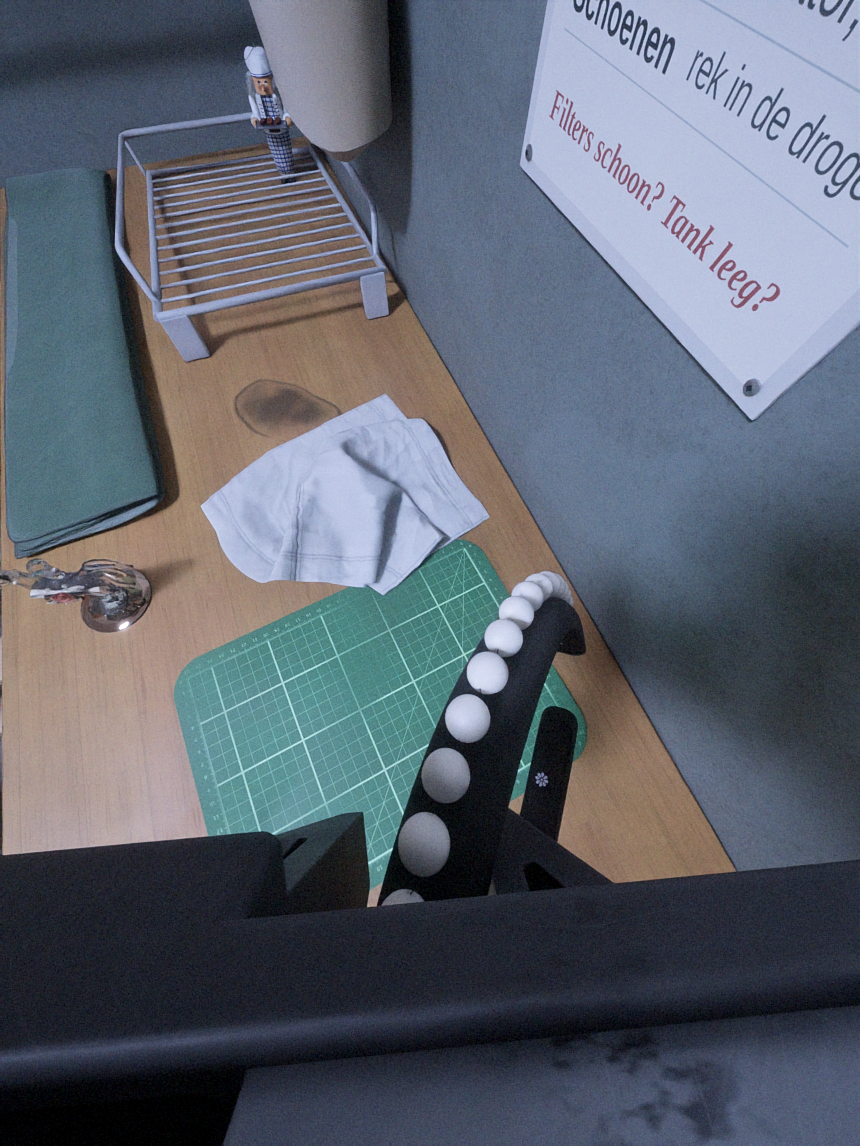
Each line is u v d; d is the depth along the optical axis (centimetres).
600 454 26.8
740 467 18.0
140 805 29.5
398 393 45.7
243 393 45.2
